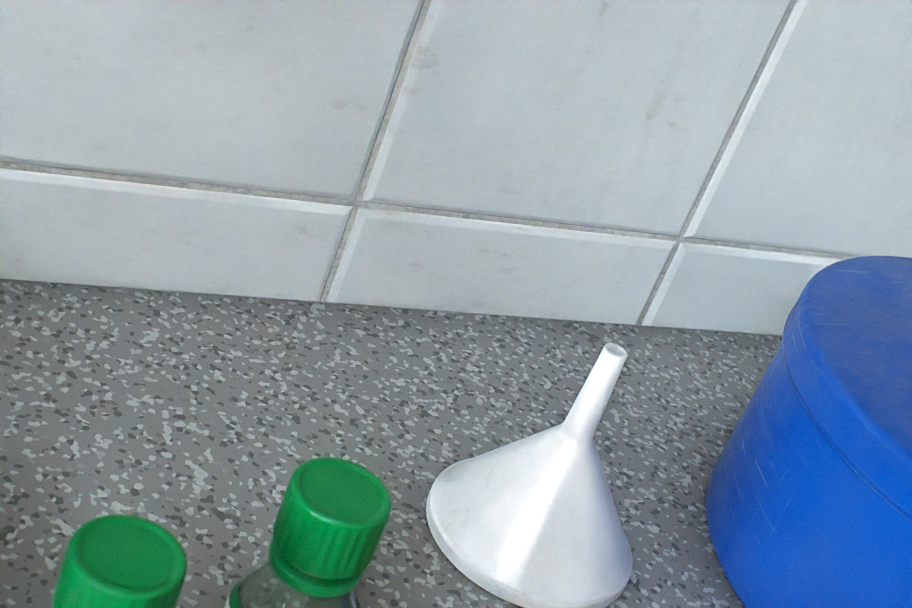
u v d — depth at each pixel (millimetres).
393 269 573
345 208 550
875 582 445
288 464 474
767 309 667
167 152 507
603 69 554
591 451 461
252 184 528
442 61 526
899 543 438
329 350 539
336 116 524
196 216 526
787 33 577
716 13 558
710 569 503
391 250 567
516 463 463
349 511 337
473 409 537
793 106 600
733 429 588
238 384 502
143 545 306
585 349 603
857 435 446
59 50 471
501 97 544
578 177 580
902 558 438
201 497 446
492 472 467
